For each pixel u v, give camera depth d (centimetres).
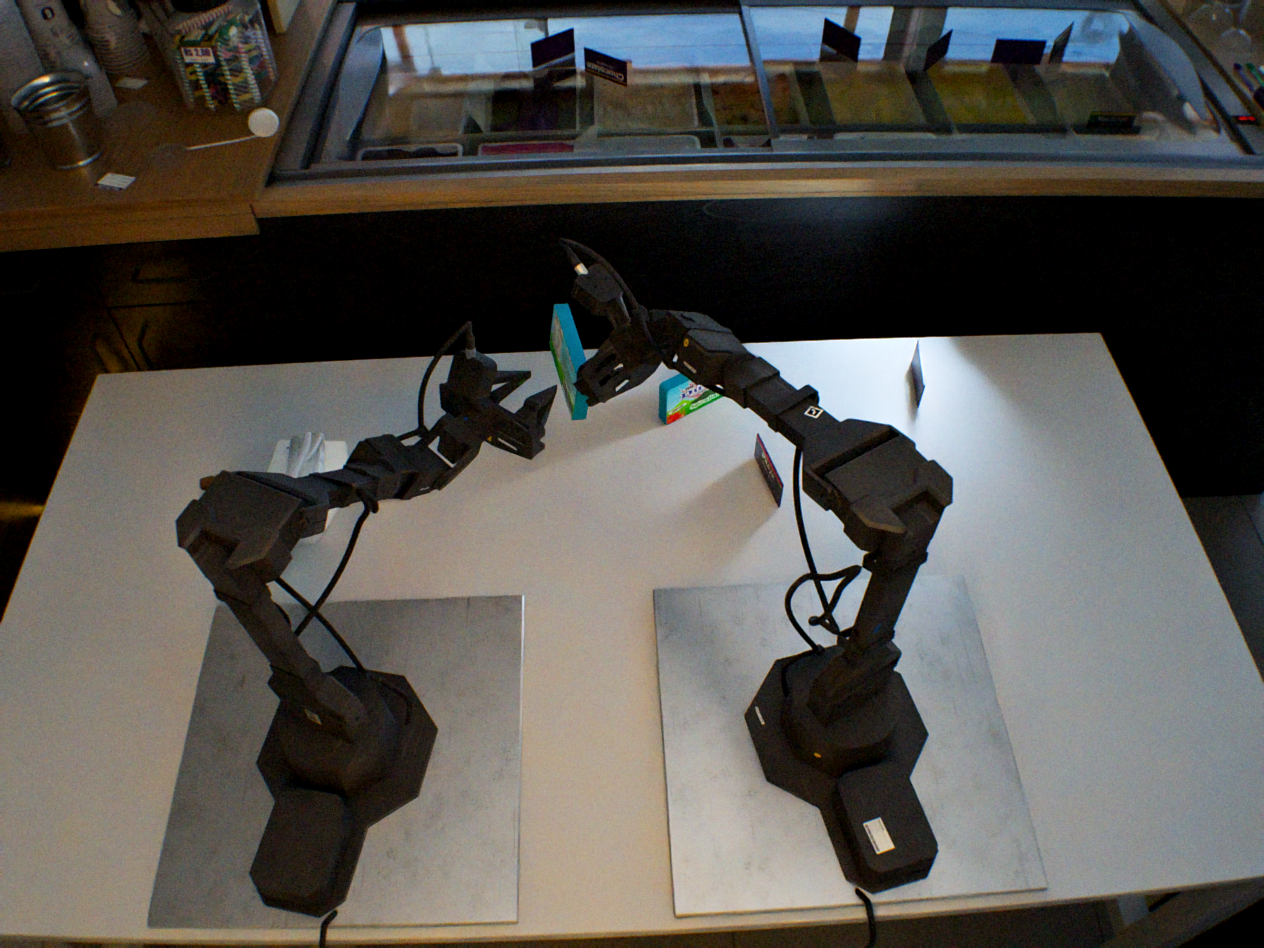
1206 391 197.7
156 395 154.9
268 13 192.6
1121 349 187.5
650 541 136.0
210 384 156.2
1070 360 157.4
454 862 107.5
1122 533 135.7
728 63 210.7
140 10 194.4
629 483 142.4
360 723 107.2
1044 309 178.9
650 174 156.8
